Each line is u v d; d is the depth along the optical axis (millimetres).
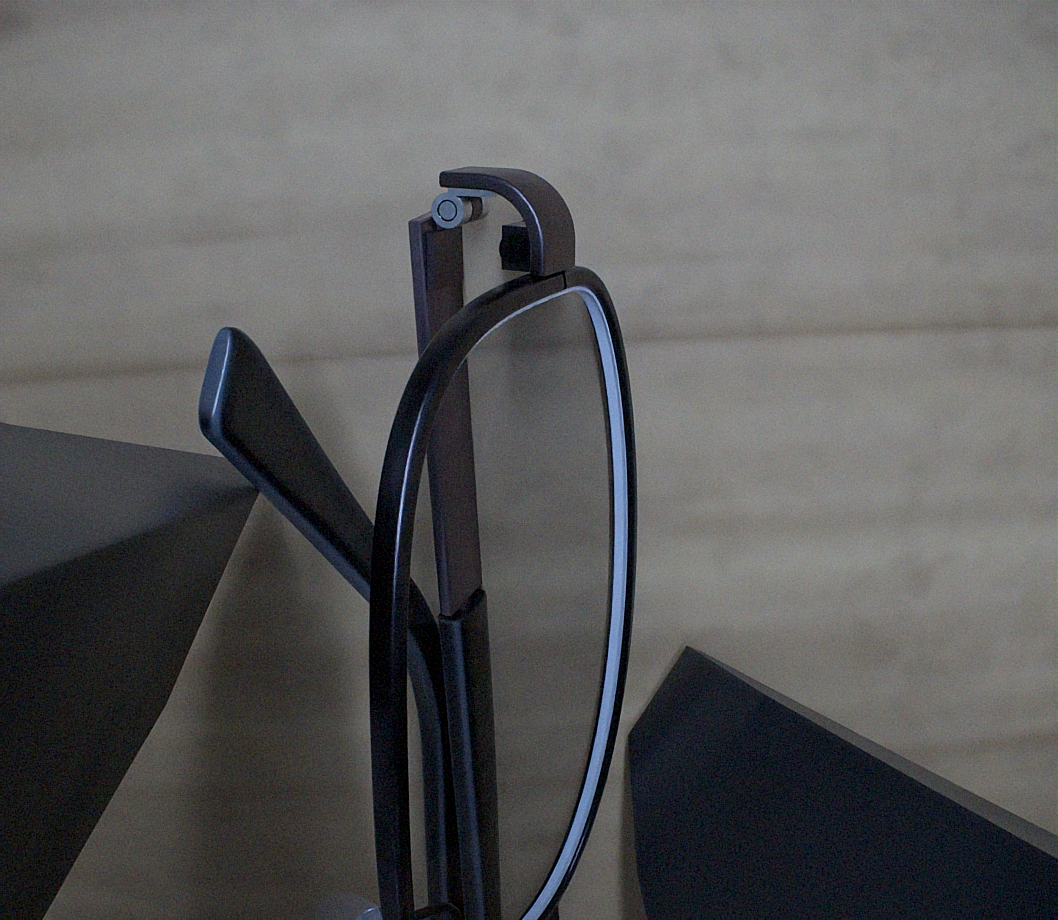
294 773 107
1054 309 94
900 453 98
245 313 93
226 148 89
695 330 94
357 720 105
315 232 91
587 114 89
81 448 55
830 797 74
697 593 101
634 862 110
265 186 90
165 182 90
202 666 103
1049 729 107
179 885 111
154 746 106
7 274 92
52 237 91
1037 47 87
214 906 112
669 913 85
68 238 91
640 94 88
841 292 93
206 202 90
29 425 96
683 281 93
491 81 88
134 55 87
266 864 110
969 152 90
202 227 91
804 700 105
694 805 87
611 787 107
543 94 88
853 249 92
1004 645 104
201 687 104
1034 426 97
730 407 96
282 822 108
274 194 90
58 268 92
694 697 95
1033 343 95
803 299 94
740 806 82
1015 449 98
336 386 95
